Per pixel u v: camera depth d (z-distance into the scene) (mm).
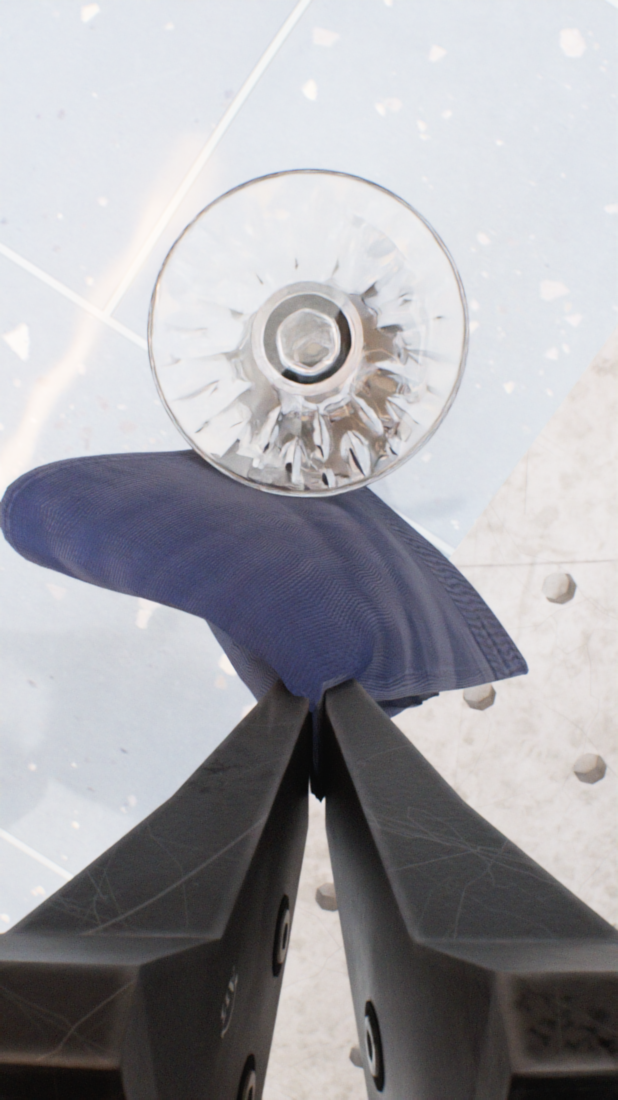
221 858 80
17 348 349
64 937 68
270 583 128
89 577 143
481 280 337
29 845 378
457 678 179
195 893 75
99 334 347
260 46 329
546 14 322
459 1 323
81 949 58
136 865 79
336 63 328
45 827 377
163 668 364
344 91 330
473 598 251
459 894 75
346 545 153
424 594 186
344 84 329
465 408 344
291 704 110
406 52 327
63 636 365
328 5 325
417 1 324
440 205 334
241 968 79
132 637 363
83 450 354
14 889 382
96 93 334
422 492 349
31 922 72
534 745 362
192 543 136
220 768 95
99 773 372
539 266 335
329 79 329
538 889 76
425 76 327
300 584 128
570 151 328
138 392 349
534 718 360
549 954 60
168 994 56
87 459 163
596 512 348
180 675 365
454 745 364
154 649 364
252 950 84
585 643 355
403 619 148
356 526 176
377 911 84
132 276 343
